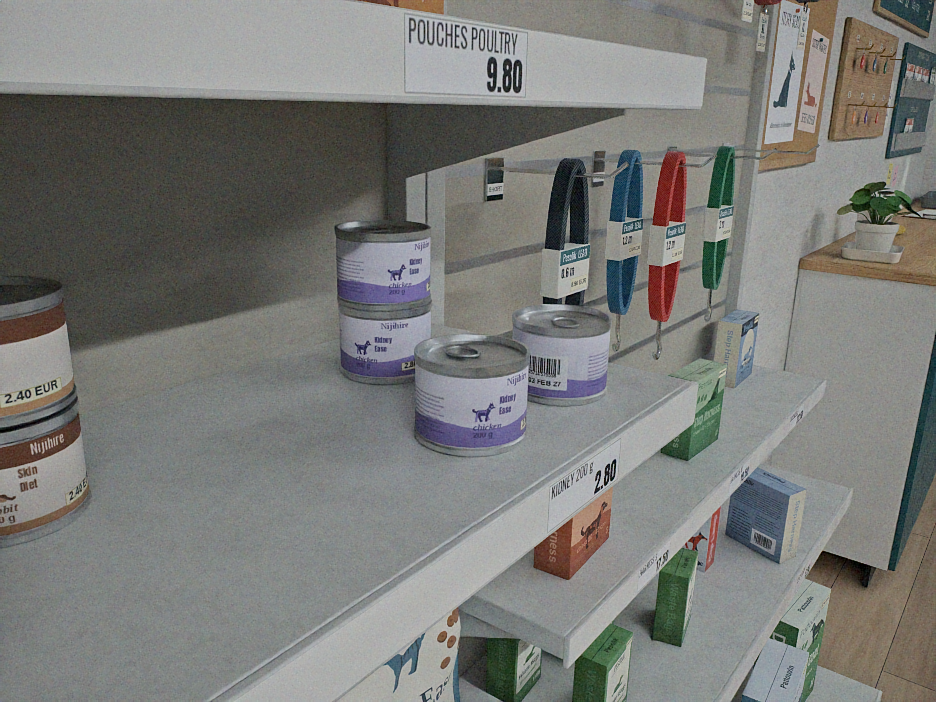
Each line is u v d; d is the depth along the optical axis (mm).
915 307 1938
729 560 1284
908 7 2488
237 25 250
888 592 2167
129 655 299
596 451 487
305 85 276
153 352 567
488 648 947
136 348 556
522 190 911
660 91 505
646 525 973
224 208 591
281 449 480
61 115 484
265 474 448
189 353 591
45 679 286
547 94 400
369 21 294
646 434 547
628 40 1045
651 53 484
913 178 3331
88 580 346
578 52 416
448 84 337
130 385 557
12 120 463
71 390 390
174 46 234
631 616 1137
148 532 385
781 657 1328
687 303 1409
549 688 993
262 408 545
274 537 383
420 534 388
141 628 315
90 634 311
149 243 548
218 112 572
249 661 297
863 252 2024
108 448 477
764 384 1488
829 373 2098
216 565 359
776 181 1777
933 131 3473
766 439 1237
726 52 1327
